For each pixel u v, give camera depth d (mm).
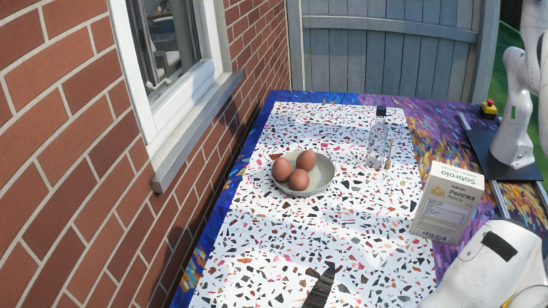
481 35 1779
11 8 247
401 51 2151
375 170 936
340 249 713
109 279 502
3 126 275
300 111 1268
